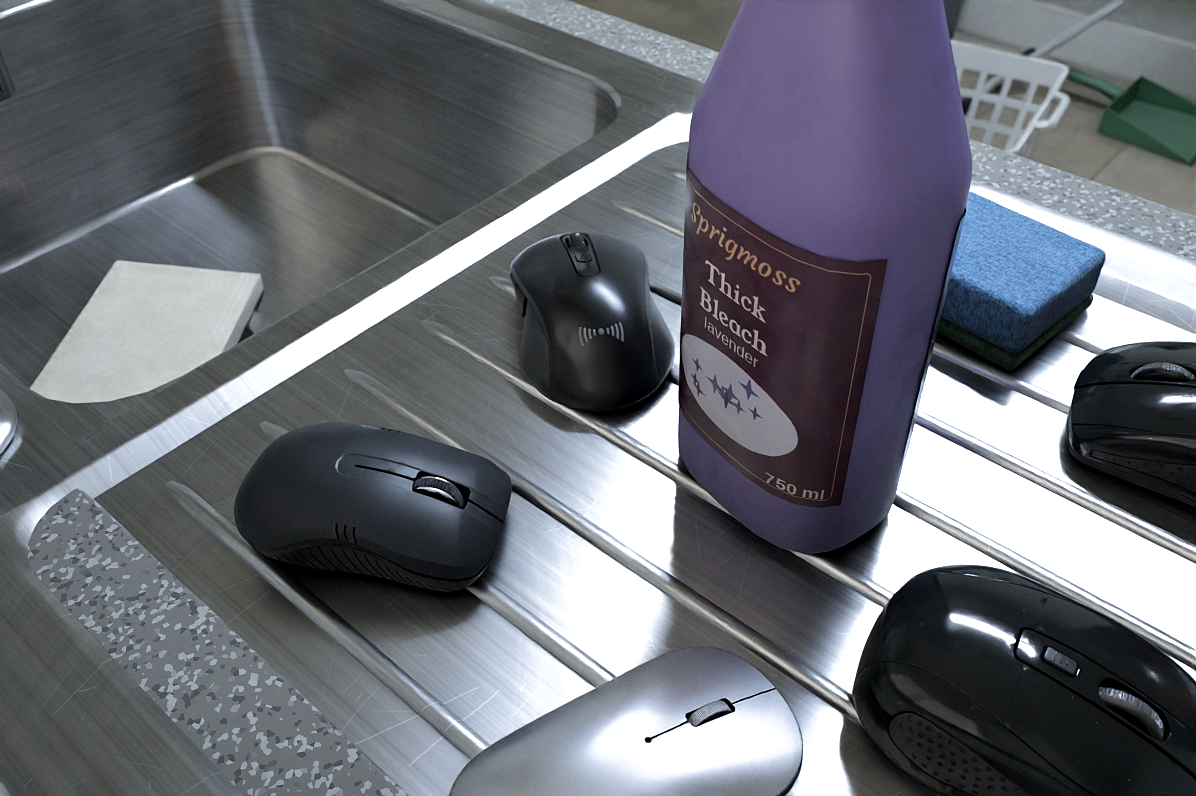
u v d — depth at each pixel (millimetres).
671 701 330
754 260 327
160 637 374
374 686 362
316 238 855
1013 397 459
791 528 385
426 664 368
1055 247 481
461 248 541
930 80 289
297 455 396
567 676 363
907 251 308
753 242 324
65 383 697
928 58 287
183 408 456
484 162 783
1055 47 2402
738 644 371
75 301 801
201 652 369
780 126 299
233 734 346
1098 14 2305
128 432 446
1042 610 334
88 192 863
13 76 788
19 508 416
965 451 436
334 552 383
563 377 452
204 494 428
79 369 708
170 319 751
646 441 445
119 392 695
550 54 698
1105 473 426
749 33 301
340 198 898
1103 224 546
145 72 860
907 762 327
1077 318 497
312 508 380
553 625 379
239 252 843
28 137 812
